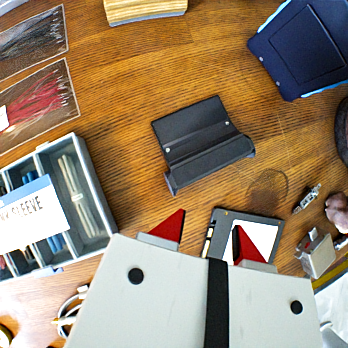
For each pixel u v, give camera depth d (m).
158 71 0.192
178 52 0.193
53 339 0.201
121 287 0.064
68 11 0.174
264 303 0.066
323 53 0.123
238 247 0.114
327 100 0.219
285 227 0.224
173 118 0.192
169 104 0.196
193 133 0.193
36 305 0.195
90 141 0.190
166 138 0.191
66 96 0.184
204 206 0.209
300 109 0.214
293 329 0.057
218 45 0.197
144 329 0.054
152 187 0.201
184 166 0.178
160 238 0.104
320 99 0.218
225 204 0.211
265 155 0.213
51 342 0.201
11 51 0.168
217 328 0.055
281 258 0.227
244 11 0.197
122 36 0.185
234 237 0.122
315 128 0.219
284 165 0.217
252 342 0.054
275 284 0.073
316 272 0.204
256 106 0.207
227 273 0.074
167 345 0.051
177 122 0.192
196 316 0.060
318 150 0.222
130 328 0.054
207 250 0.207
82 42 0.180
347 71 0.113
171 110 0.197
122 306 0.059
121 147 0.194
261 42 0.176
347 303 0.378
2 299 0.189
